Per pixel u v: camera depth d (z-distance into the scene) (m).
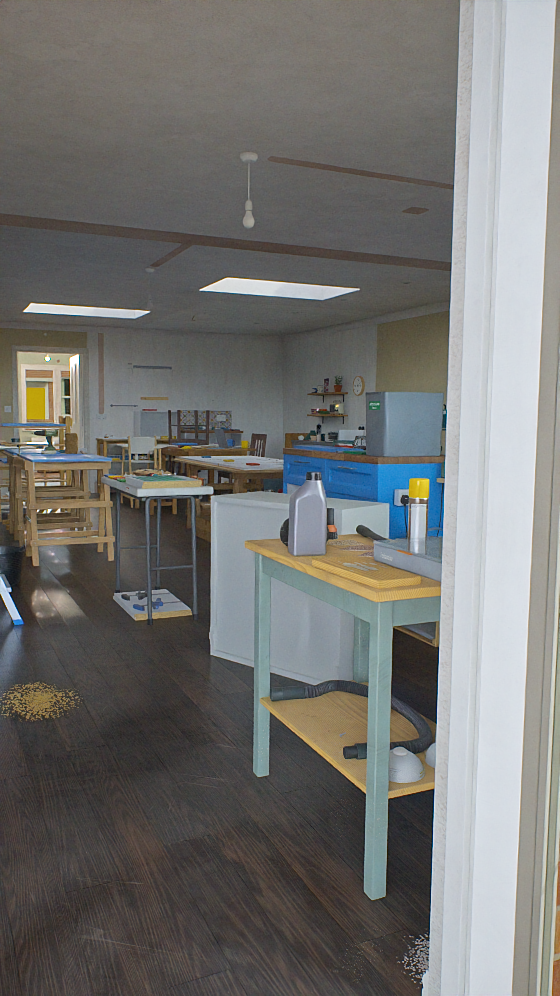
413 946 1.691
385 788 1.832
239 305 8.926
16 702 3.096
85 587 5.170
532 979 1.048
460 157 1.231
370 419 4.459
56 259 6.377
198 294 8.146
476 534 1.141
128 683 3.330
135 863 1.994
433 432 4.455
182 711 3.021
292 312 9.482
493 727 1.071
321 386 11.073
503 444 1.033
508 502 1.032
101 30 2.569
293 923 1.764
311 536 2.166
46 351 10.952
